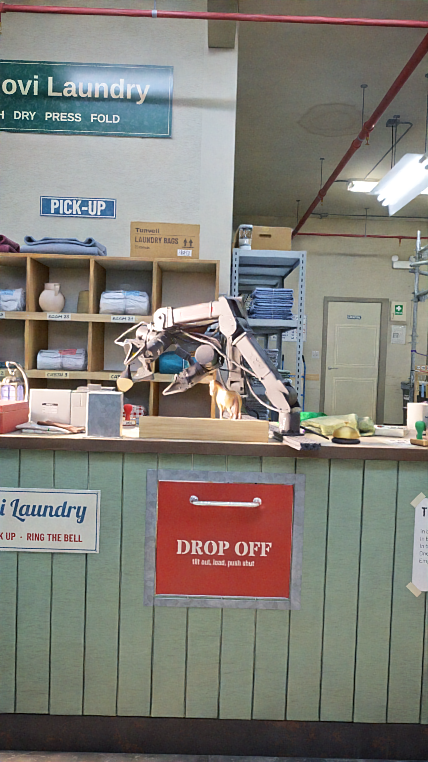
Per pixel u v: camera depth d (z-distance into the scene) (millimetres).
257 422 1830
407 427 2303
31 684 1857
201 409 3936
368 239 9913
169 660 1857
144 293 3600
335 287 9943
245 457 1832
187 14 3317
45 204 3879
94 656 1854
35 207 3883
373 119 4637
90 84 3840
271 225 9886
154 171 3881
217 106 3867
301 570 1846
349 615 1857
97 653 1854
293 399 1865
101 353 3822
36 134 3863
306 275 9929
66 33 3836
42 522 1827
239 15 3319
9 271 3883
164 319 2042
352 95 5244
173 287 3899
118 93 3844
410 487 1841
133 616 1850
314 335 9975
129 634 1853
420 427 1851
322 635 1869
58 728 1868
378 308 9972
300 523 1839
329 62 4670
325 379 10016
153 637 1854
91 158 3873
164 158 3878
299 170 7412
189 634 1855
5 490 1822
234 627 1855
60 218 3888
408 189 5271
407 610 1859
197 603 1847
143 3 3833
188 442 1799
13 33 3833
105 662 1856
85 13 3320
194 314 1996
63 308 3897
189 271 3861
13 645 1850
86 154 3872
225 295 3922
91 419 1811
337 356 10001
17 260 3621
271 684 1864
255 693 1864
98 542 1832
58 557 1840
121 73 3839
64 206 3880
